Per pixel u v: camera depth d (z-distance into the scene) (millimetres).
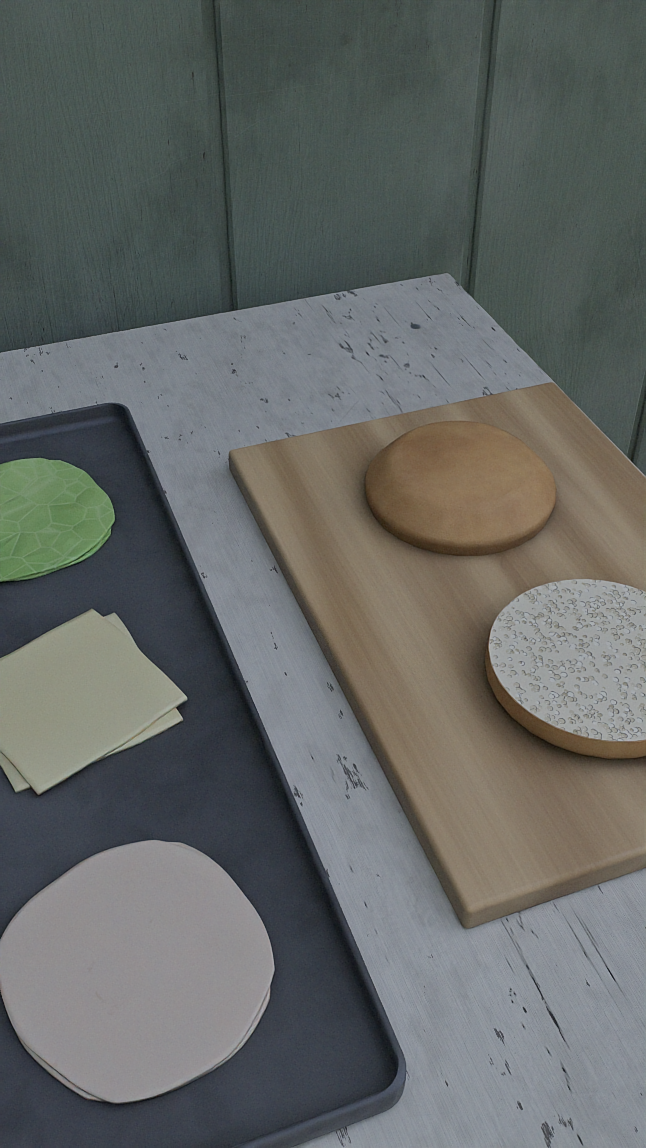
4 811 486
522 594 545
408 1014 421
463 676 528
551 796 476
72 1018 412
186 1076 396
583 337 1001
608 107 863
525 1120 392
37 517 633
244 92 758
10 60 695
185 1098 394
